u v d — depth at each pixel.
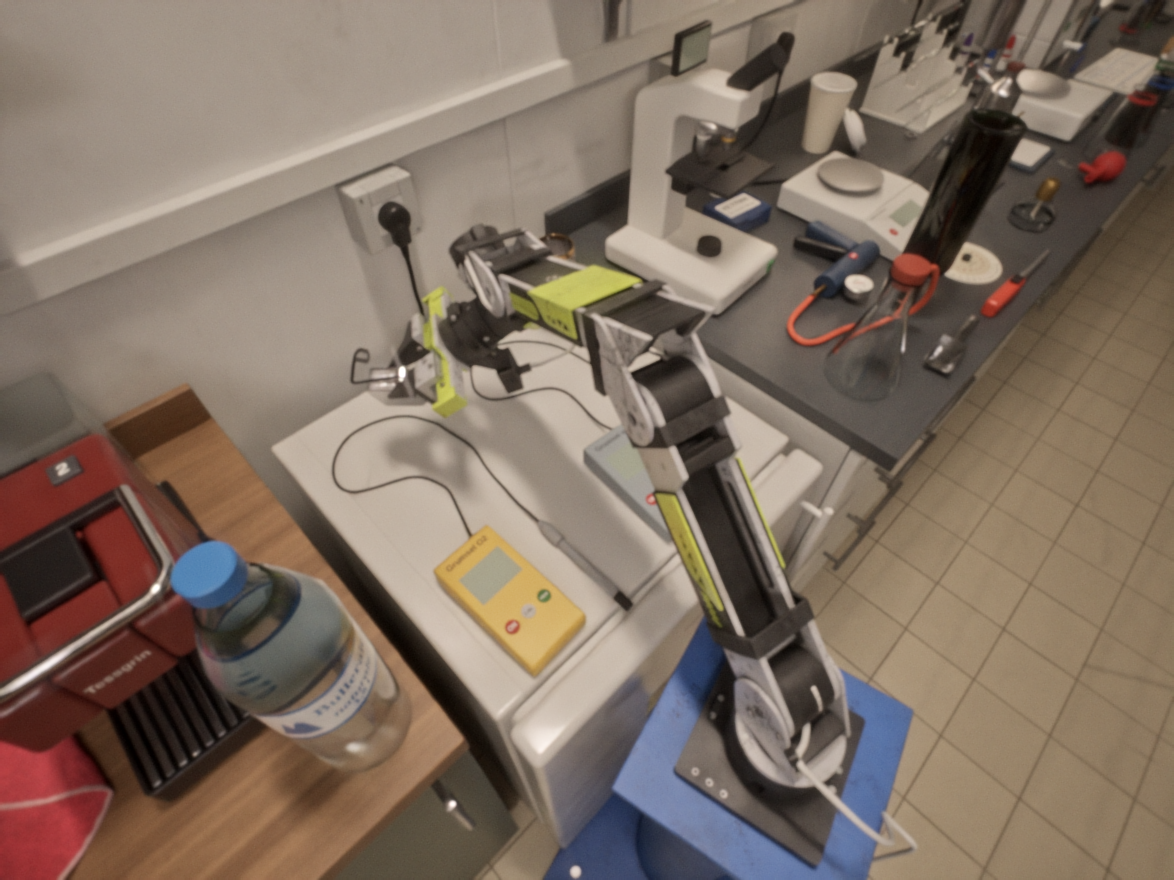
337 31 0.682
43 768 0.546
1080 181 1.264
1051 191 1.098
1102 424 2.028
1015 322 0.979
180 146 0.637
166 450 0.780
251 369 0.838
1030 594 1.644
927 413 0.855
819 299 1.013
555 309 0.491
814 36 1.371
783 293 1.023
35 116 0.547
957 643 1.558
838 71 1.505
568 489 0.830
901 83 1.374
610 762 0.984
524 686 0.666
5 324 0.616
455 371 0.685
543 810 0.928
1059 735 1.422
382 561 0.760
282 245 0.773
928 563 1.700
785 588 0.496
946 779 1.363
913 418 0.849
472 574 0.710
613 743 0.889
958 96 1.489
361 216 0.773
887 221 1.084
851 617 1.600
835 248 1.058
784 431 0.931
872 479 1.180
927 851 1.278
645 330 0.414
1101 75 1.601
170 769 0.515
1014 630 1.580
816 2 1.304
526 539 0.781
